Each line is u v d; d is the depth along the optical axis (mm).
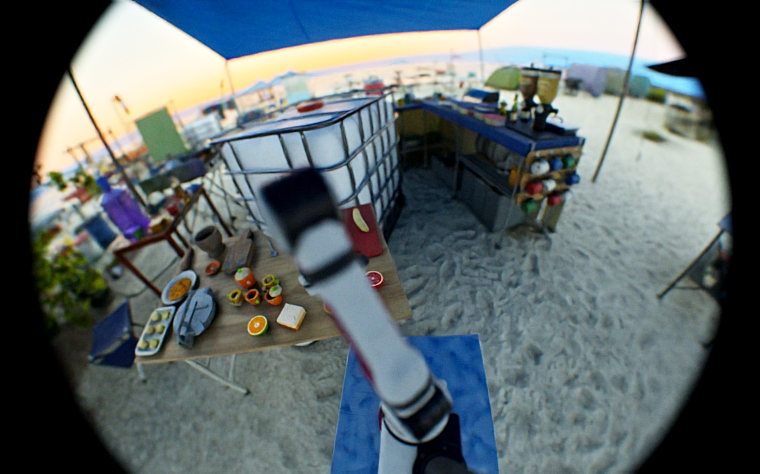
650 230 1615
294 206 168
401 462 273
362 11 2159
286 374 1194
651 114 6446
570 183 1328
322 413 1014
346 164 1110
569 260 1560
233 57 3078
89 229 2409
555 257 1610
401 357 210
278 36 2598
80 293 1393
